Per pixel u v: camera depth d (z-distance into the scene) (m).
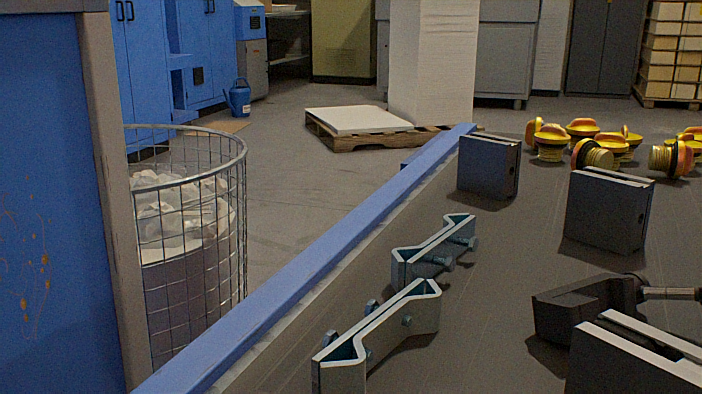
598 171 0.611
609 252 0.590
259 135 4.980
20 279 0.601
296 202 3.375
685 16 5.887
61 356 0.665
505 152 0.718
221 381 0.402
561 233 0.637
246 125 5.339
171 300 1.112
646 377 0.294
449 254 0.559
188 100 5.379
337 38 7.618
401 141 4.551
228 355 0.415
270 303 0.483
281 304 0.482
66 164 0.642
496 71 5.982
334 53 7.684
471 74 4.713
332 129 4.579
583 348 0.321
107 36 0.664
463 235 0.581
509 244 0.609
